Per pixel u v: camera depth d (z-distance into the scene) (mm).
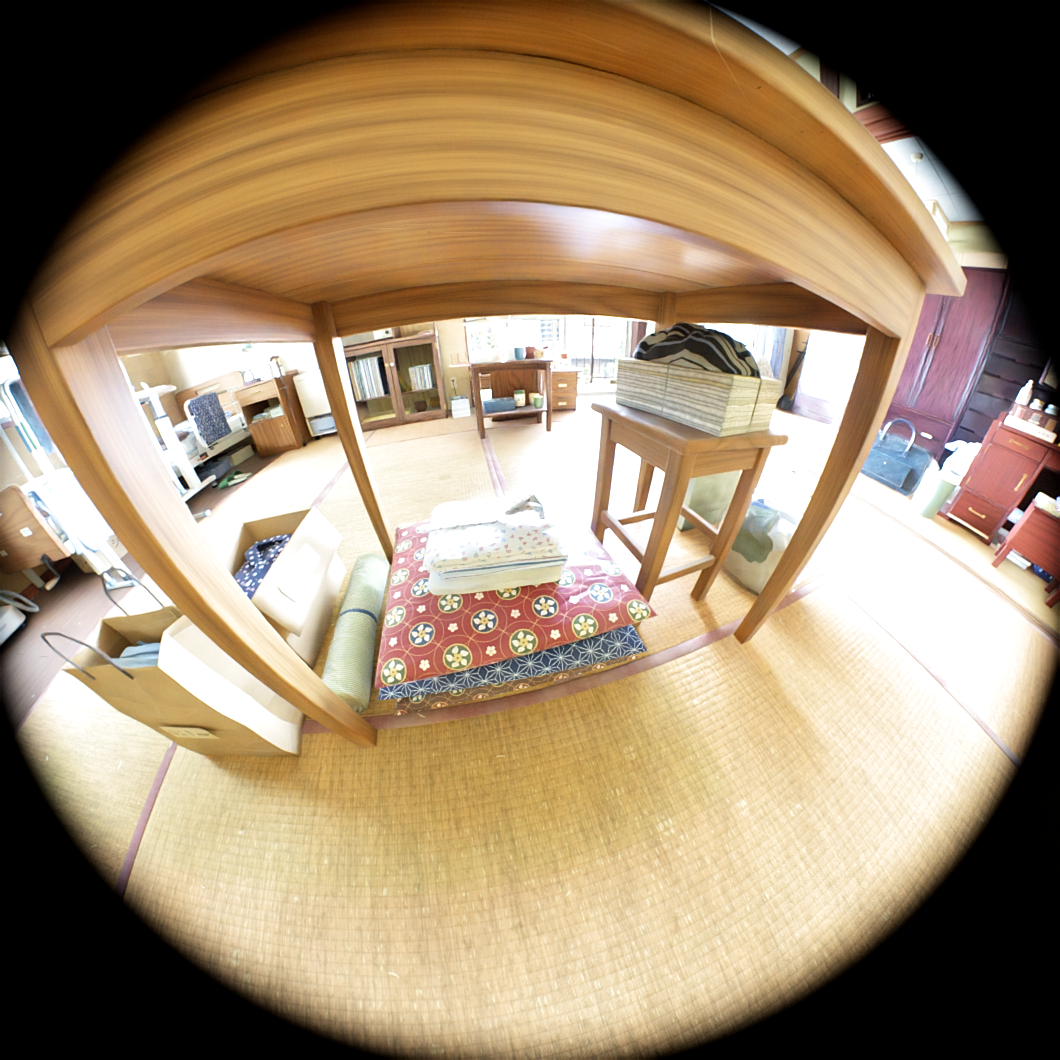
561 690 477
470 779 354
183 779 259
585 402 2596
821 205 88
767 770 304
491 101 56
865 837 169
